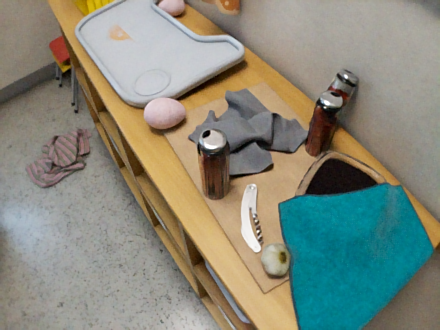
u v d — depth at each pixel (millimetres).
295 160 603
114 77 732
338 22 545
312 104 695
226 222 531
